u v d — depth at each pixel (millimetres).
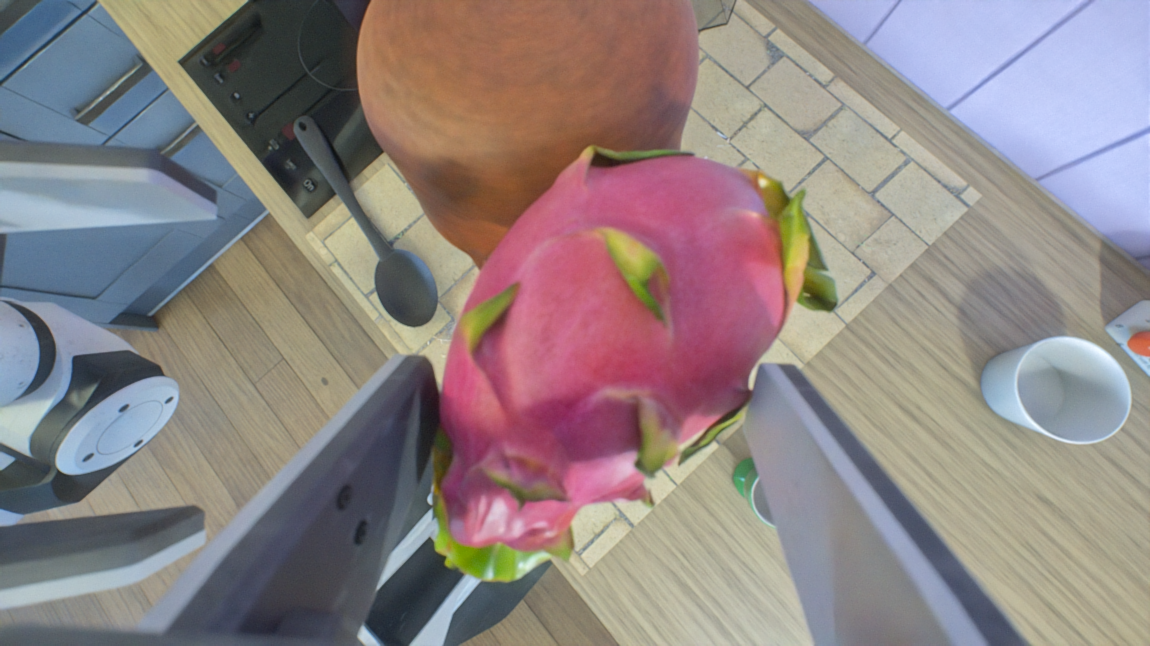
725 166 100
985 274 404
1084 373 364
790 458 74
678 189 84
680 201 82
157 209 97
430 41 142
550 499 73
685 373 76
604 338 71
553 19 143
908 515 52
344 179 457
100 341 287
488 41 141
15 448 268
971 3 353
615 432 74
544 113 135
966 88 400
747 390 89
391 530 76
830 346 406
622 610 388
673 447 79
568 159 140
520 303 76
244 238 1480
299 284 1437
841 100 439
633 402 73
